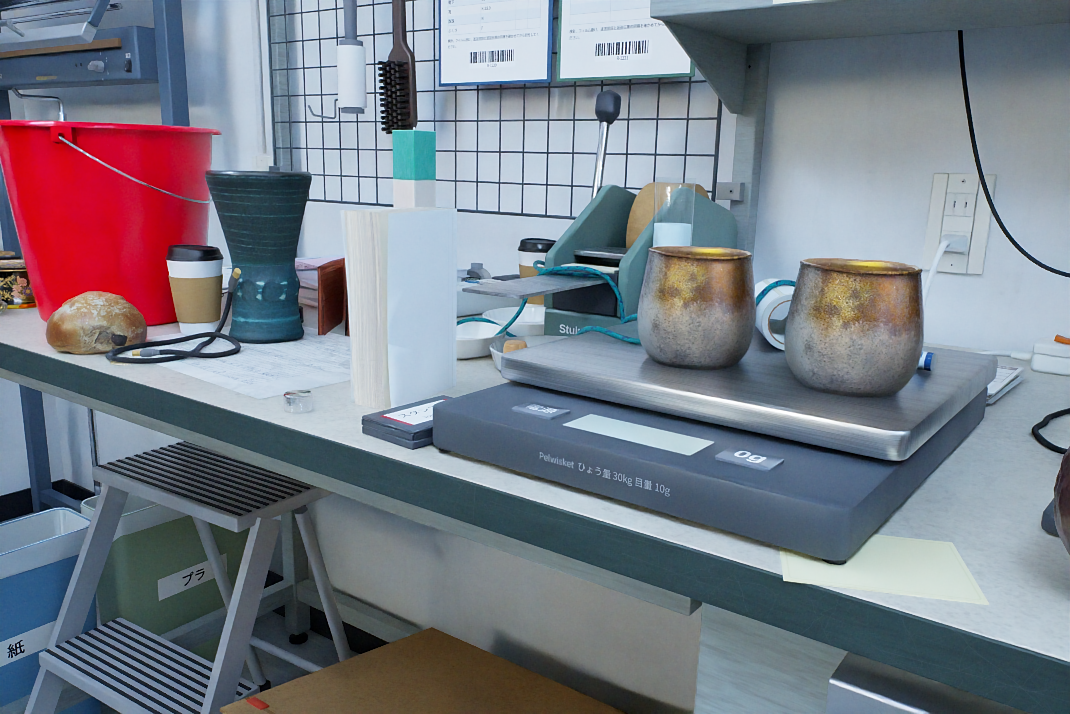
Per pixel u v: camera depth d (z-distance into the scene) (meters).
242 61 1.888
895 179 1.151
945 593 0.470
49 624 1.616
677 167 1.331
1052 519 0.546
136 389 0.862
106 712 1.764
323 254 1.840
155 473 1.456
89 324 0.964
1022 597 0.469
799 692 0.544
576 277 0.981
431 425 0.692
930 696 0.478
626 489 0.569
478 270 1.424
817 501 0.494
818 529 0.494
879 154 1.158
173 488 1.398
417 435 0.681
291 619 2.007
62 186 1.046
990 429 0.771
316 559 1.467
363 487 0.685
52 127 1.013
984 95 1.076
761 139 1.217
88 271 1.081
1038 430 0.772
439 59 1.470
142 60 1.778
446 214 0.822
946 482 0.638
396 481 0.661
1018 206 1.074
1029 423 0.792
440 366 0.846
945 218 1.117
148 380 0.870
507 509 0.599
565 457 0.595
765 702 0.559
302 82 1.788
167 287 1.134
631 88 1.354
